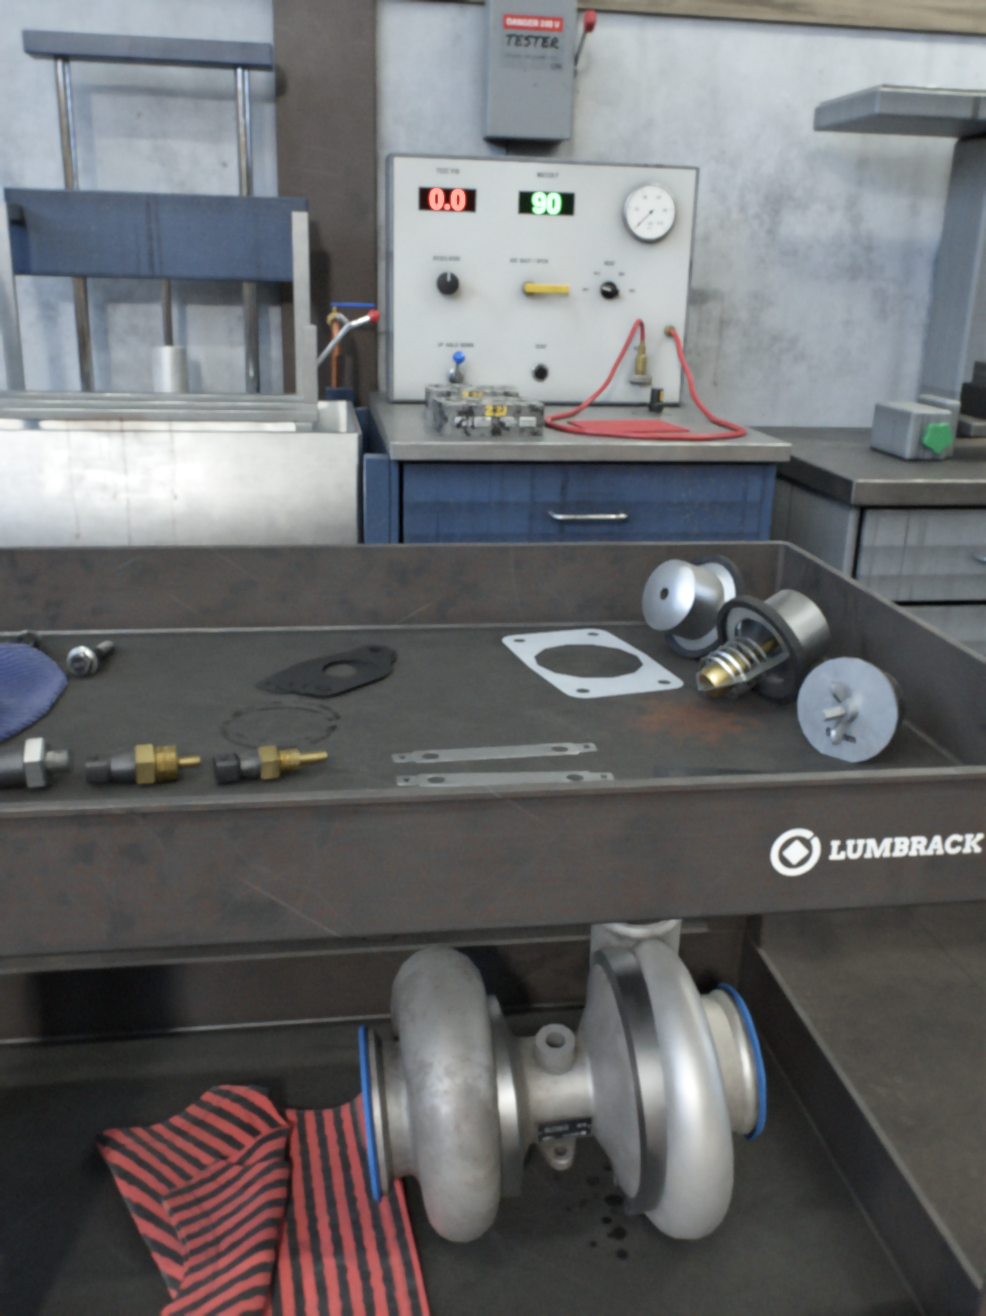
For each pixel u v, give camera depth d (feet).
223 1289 2.558
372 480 6.248
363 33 7.806
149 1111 3.202
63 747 2.406
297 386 7.641
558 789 1.736
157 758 2.228
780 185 8.615
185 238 7.626
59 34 7.149
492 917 1.802
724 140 8.458
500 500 6.377
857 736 2.437
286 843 1.712
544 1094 2.691
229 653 3.002
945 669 2.504
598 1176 3.020
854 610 2.919
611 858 1.801
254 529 6.563
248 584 3.148
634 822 1.788
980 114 7.385
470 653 3.057
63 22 7.613
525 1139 2.658
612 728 2.589
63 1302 2.614
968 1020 6.522
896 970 6.971
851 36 8.367
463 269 7.490
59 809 1.629
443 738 2.508
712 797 1.795
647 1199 2.605
